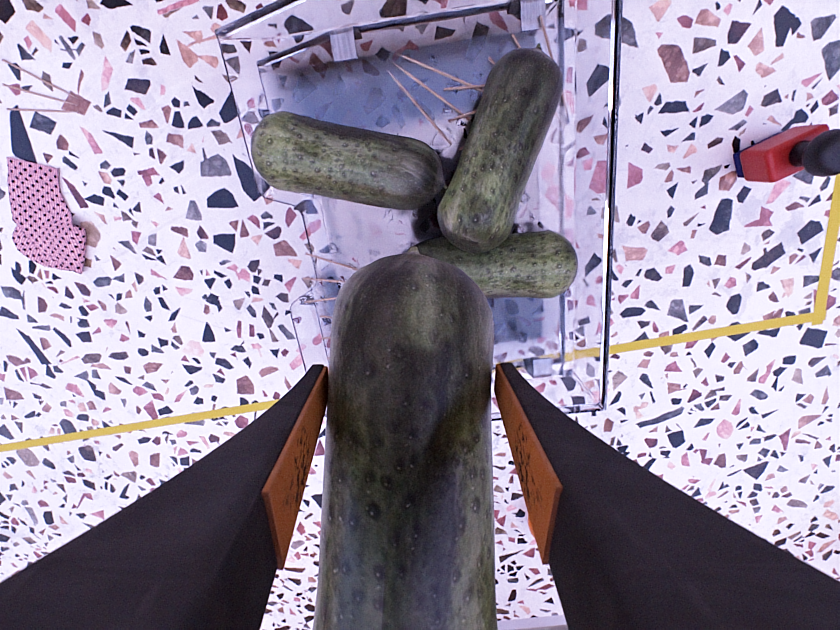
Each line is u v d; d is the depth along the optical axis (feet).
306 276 1.512
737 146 1.313
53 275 1.537
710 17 1.190
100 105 1.320
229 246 1.478
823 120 1.280
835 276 1.458
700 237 1.421
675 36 1.210
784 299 1.494
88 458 1.855
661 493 0.222
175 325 1.600
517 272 0.998
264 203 1.419
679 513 0.208
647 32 1.208
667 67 1.239
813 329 1.534
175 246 1.484
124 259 1.507
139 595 0.166
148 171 1.391
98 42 1.256
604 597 0.181
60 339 1.636
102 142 1.361
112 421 1.776
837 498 1.823
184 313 1.580
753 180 1.268
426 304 0.348
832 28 1.192
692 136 1.306
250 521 0.213
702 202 1.379
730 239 1.421
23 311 1.595
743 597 0.164
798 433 1.704
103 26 1.240
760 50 1.217
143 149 1.365
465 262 1.002
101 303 1.574
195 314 1.580
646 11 1.189
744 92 1.258
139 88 1.299
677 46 1.219
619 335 1.564
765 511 1.861
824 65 1.226
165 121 1.332
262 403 1.721
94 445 1.827
